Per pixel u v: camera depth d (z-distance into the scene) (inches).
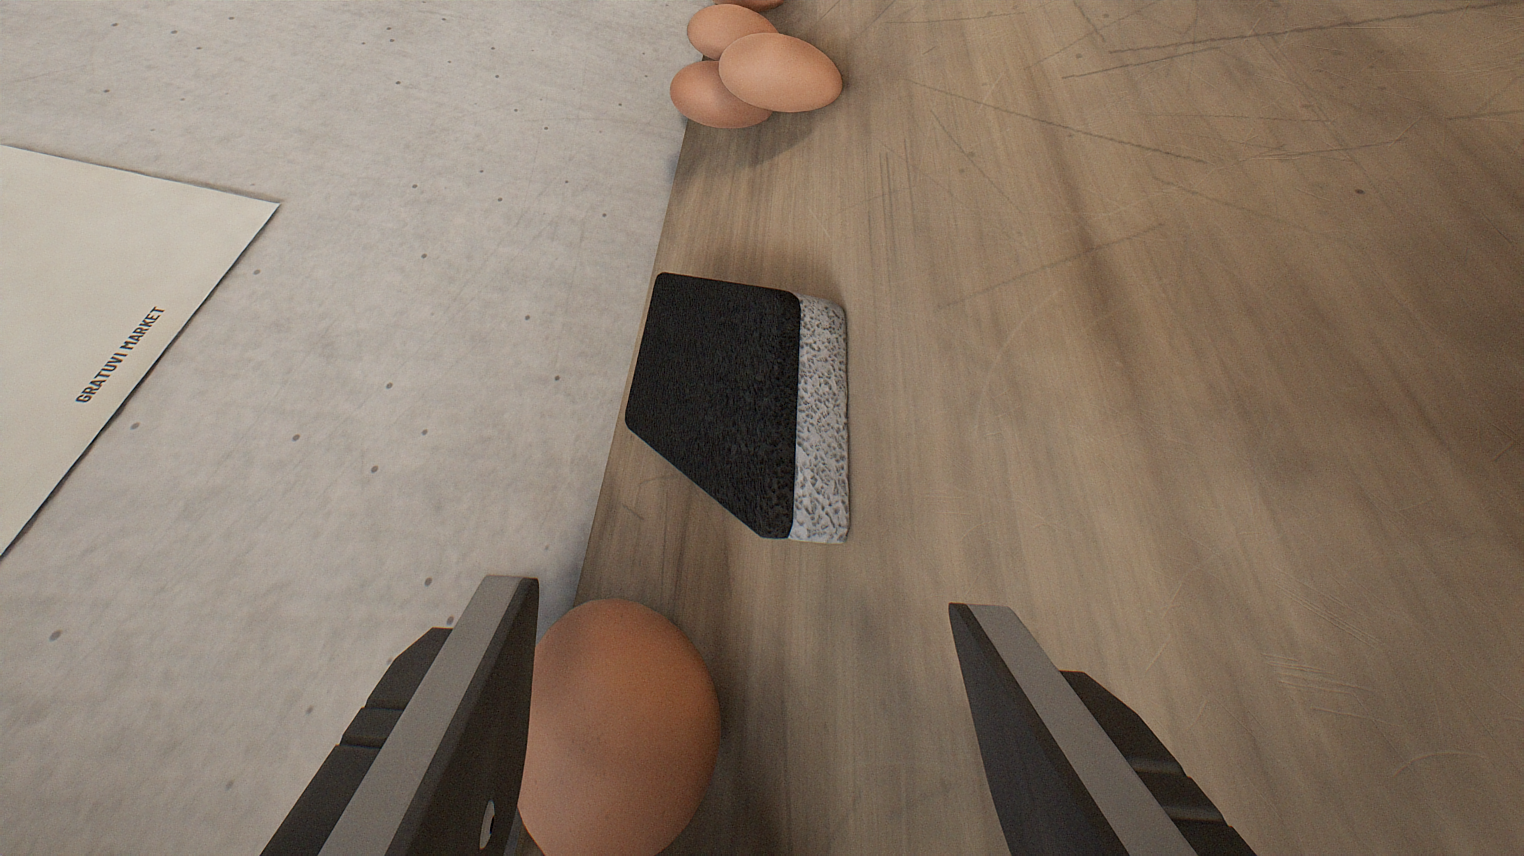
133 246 8.44
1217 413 3.40
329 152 10.48
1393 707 2.47
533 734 4.37
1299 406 3.14
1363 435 2.91
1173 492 3.39
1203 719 2.87
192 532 7.06
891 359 5.50
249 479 7.53
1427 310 2.95
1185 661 3.02
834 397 5.58
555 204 11.62
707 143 12.05
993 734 2.07
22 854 5.43
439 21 13.24
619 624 5.02
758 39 8.05
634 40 15.42
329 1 12.41
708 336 6.82
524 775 4.25
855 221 6.94
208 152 9.69
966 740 3.59
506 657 2.18
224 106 10.24
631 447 8.50
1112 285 4.23
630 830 4.03
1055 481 3.90
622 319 10.74
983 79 6.38
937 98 6.85
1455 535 2.55
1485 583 2.44
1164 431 3.56
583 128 13.02
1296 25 4.10
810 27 10.78
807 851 4.00
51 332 7.56
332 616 7.10
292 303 8.87
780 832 4.20
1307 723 2.62
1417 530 2.64
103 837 5.64
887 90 7.76
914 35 7.89
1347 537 2.79
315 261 9.34
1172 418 3.56
